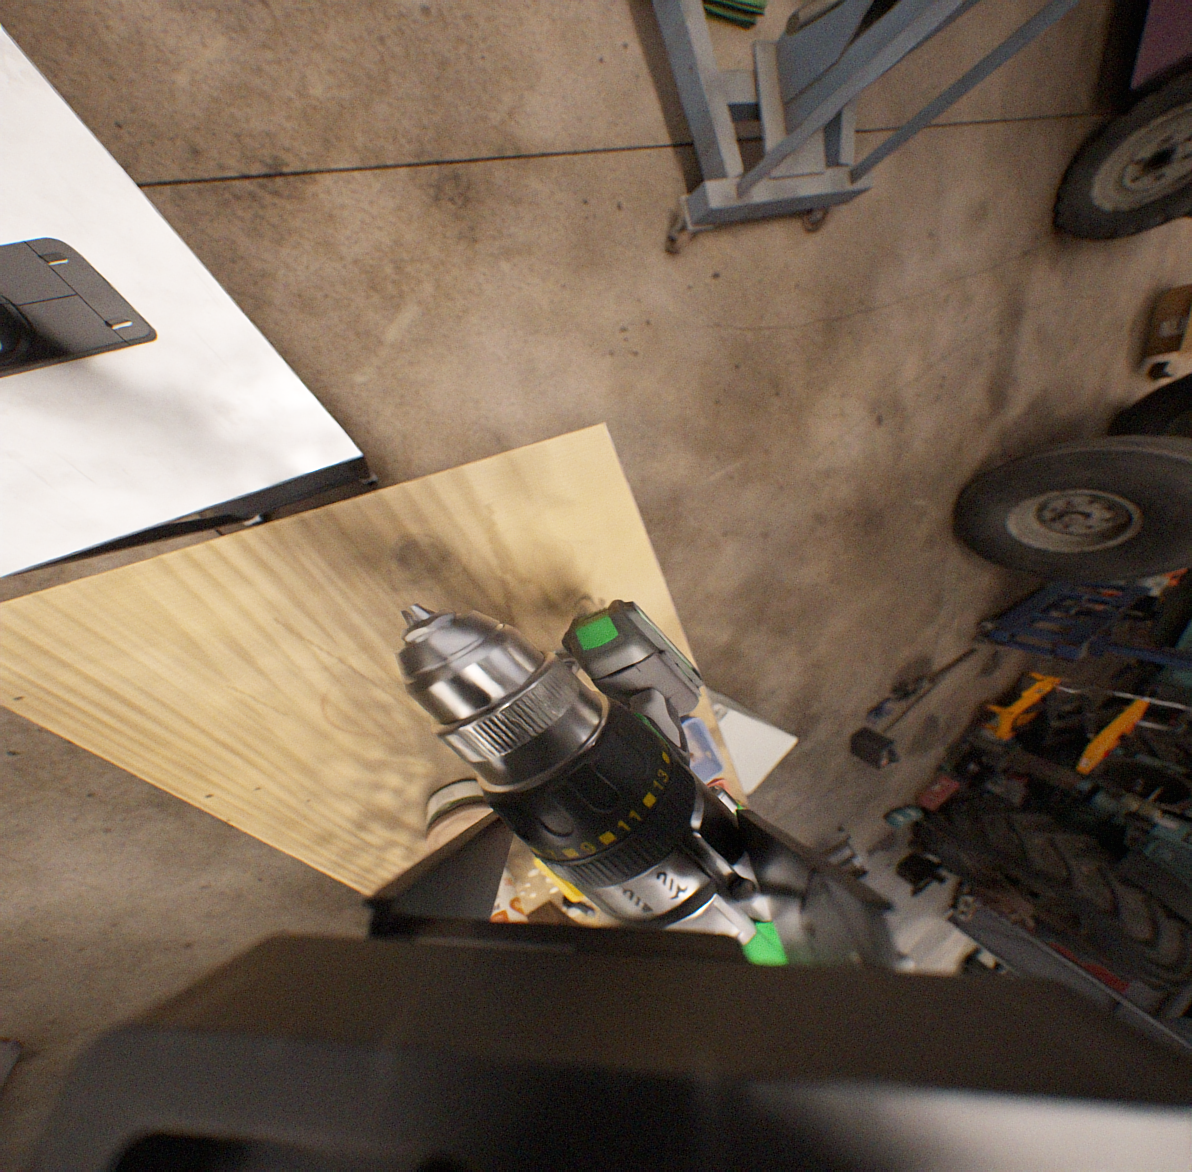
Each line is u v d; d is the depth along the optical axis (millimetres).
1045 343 2210
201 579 328
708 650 1940
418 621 111
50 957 1177
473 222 978
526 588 456
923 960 9066
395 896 60
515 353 1120
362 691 419
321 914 1534
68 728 326
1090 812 3665
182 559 318
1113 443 1813
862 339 1640
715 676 2037
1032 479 2018
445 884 77
